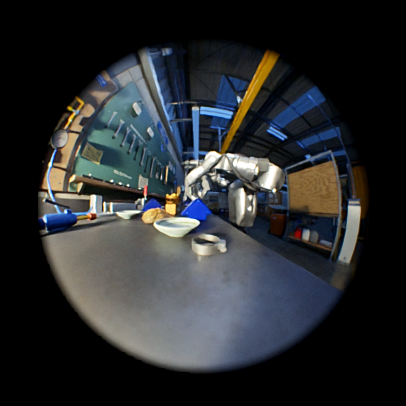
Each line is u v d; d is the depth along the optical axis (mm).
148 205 317
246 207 406
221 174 4156
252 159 169
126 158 416
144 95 277
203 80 1114
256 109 2145
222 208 8136
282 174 145
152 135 625
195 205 273
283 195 4358
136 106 262
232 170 212
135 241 95
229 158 203
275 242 1597
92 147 136
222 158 210
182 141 2830
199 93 1769
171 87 699
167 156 1203
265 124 2908
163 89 583
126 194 478
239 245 108
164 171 1173
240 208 403
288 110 1303
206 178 299
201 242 121
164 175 1191
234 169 197
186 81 999
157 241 109
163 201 1270
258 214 6776
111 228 114
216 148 6203
